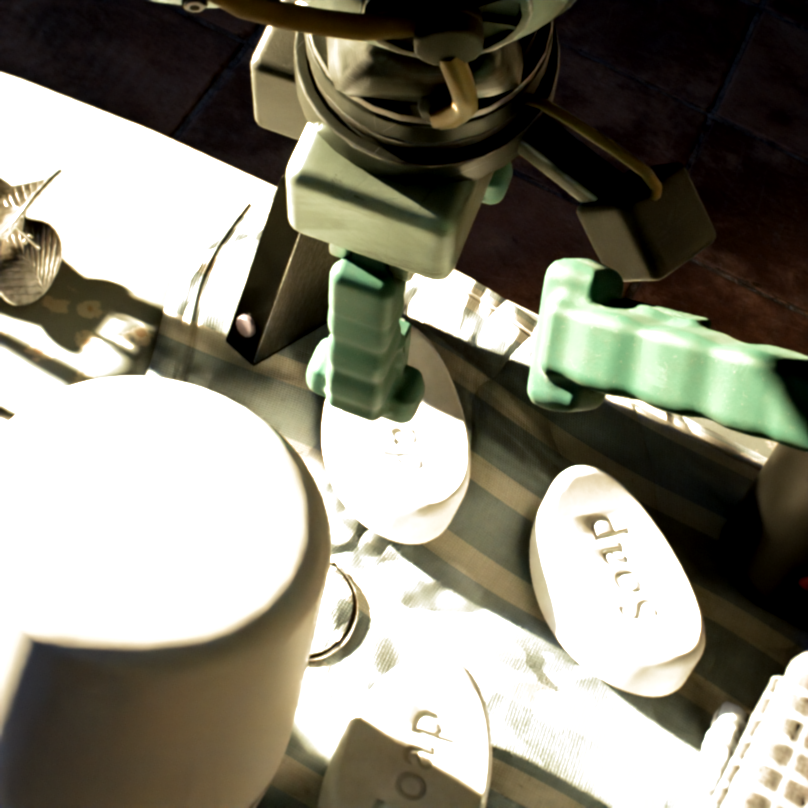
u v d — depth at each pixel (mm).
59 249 829
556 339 490
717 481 861
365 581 773
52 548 562
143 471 587
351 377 626
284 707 606
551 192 2297
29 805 590
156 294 839
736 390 460
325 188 541
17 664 558
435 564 788
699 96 2491
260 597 571
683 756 762
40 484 574
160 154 895
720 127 2463
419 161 533
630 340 478
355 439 784
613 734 760
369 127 527
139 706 557
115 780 579
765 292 2290
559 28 2499
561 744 750
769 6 2667
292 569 581
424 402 807
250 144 2197
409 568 783
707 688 787
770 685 743
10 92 893
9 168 862
